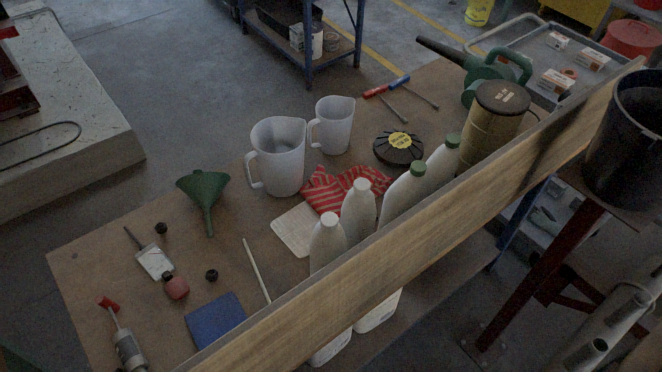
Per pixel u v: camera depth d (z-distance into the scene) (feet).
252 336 2.338
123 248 3.683
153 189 7.674
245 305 3.381
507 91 3.617
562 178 3.393
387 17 11.417
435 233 3.253
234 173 4.229
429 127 4.686
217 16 11.303
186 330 3.251
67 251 3.657
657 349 4.215
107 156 7.601
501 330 5.326
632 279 3.708
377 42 10.682
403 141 4.241
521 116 3.552
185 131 8.606
